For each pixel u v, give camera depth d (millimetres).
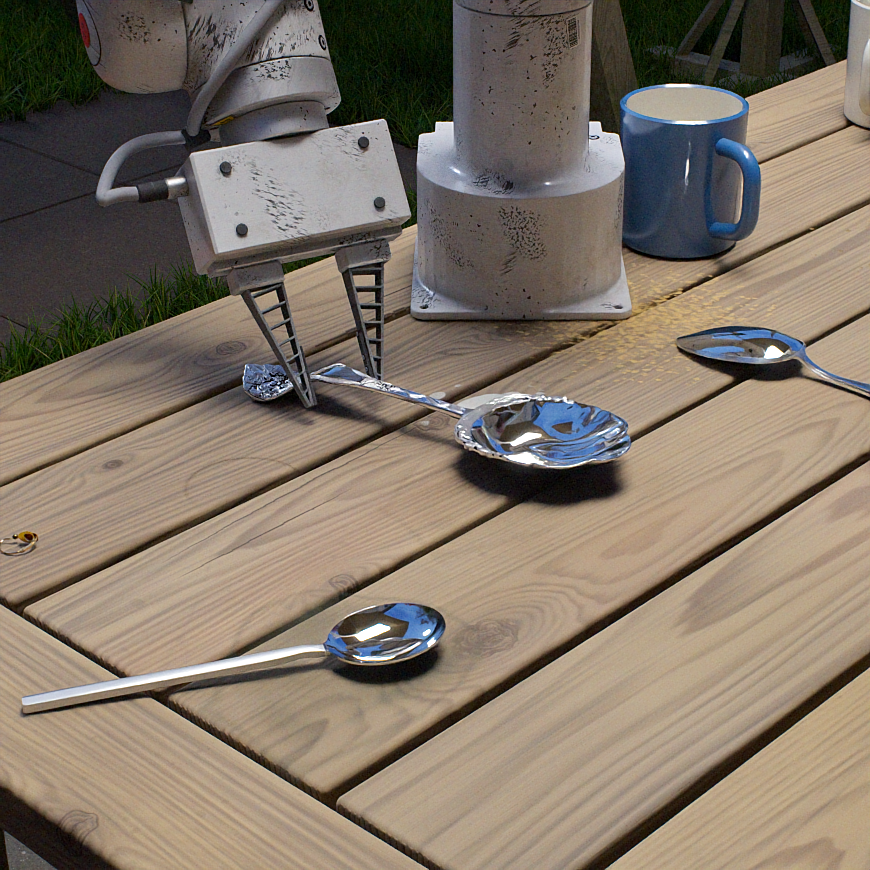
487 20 1073
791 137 1422
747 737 765
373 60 4128
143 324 2883
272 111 992
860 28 1408
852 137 1420
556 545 897
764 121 1456
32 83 3980
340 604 853
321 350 1104
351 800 730
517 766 748
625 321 1128
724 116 1224
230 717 778
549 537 904
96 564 889
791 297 1157
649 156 1181
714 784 753
